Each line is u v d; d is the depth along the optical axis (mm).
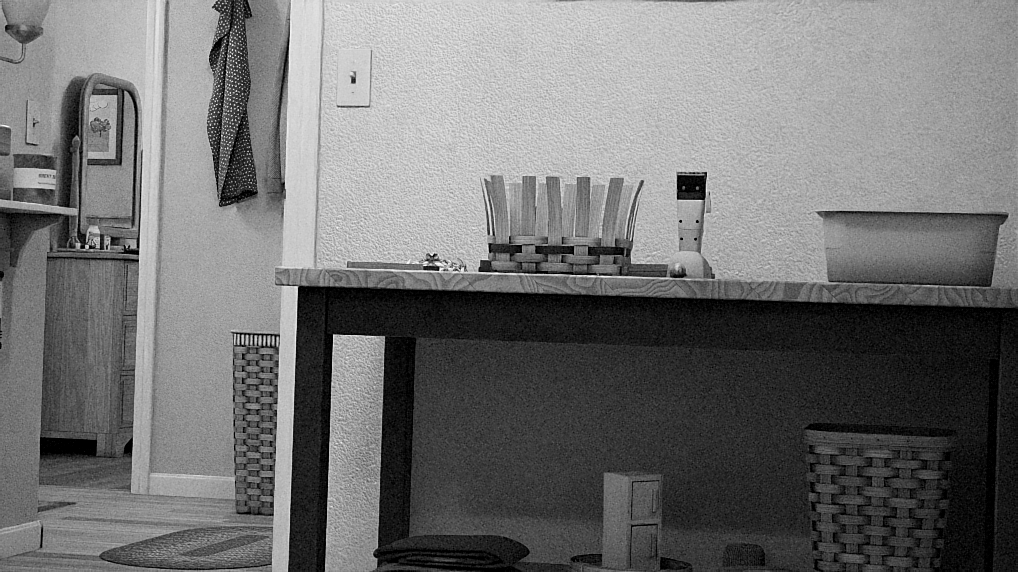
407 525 3618
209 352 6493
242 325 6468
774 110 3540
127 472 7280
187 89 6528
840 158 3510
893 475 3043
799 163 3527
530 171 3644
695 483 3562
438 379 3679
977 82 3457
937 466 3030
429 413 3682
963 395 3453
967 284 2957
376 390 3707
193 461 6500
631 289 2949
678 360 3573
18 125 4937
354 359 3719
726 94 3561
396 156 3706
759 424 3536
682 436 3569
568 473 3617
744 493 3540
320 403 3093
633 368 3592
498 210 3114
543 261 3110
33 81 5011
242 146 6414
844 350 2912
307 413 3098
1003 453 2846
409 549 3231
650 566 3182
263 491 6012
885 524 3053
